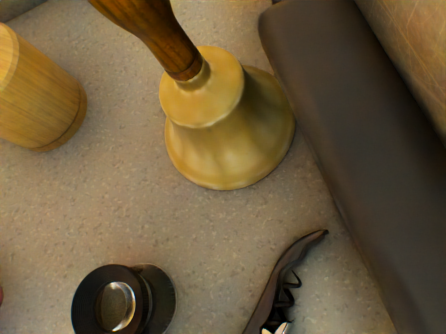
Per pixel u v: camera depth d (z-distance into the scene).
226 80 0.172
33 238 0.240
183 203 0.221
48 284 0.227
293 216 0.202
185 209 0.219
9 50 0.206
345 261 0.189
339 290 0.186
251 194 0.212
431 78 0.072
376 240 0.076
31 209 0.247
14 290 0.232
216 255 0.206
